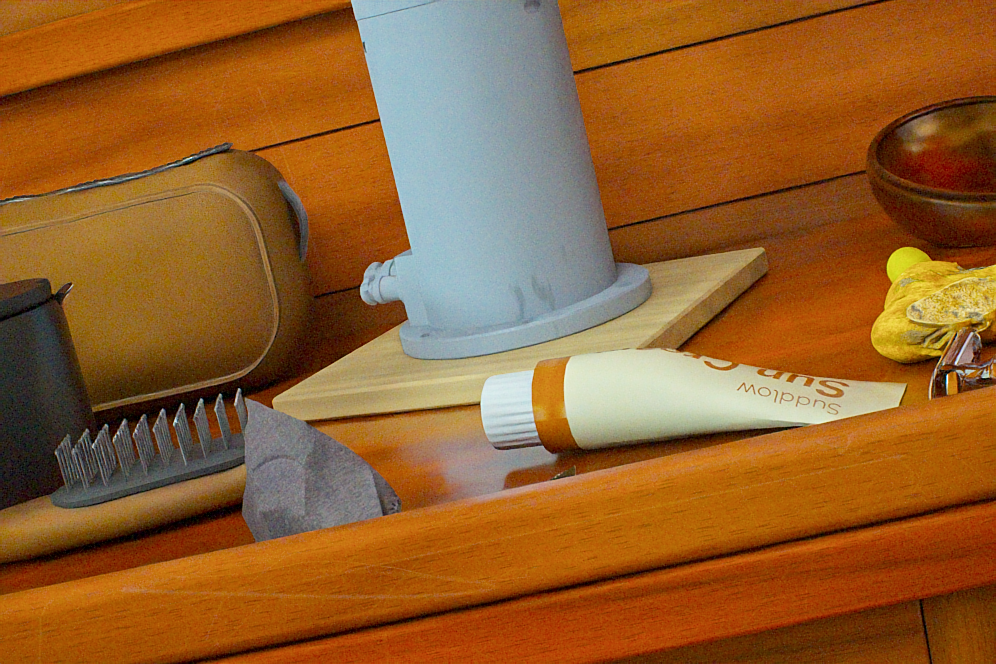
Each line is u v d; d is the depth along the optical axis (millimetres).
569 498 508
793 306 799
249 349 885
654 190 982
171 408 920
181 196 876
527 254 794
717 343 766
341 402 796
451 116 783
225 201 873
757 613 510
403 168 809
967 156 904
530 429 647
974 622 529
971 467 496
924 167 899
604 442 639
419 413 775
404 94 791
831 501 501
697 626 513
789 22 963
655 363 628
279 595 521
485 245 794
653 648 516
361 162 992
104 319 878
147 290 876
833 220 977
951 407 495
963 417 493
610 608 514
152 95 993
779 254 923
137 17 962
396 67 789
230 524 674
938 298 653
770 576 508
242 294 877
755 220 981
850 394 618
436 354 805
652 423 626
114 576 531
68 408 778
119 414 905
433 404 773
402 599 519
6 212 891
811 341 729
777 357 717
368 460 717
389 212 997
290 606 522
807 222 978
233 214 873
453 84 779
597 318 793
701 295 804
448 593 517
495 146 784
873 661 535
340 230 1001
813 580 507
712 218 982
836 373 672
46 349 769
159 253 872
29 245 877
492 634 519
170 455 707
